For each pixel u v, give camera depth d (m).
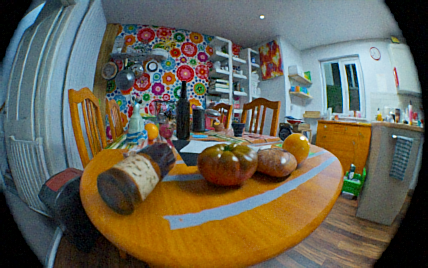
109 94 1.524
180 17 1.547
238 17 1.527
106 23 1.237
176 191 0.193
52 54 0.381
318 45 1.703
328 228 0.540
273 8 1.171
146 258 0.071
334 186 0.153
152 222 0.117
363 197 0.502
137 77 1.556
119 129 1.084
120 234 0.086
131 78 1.432
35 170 0.334
